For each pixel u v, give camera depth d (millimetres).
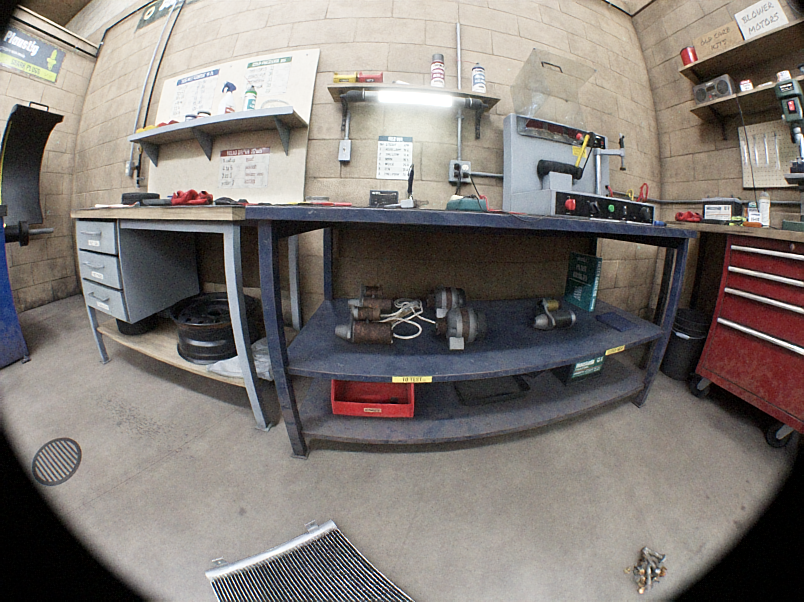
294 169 1182
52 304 738
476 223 551
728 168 750
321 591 168
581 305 1094
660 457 405
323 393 849
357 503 469
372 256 1266
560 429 731
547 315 869
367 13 1142
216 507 315
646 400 731
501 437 748
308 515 396
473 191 1270
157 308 811
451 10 1169
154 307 792
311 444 683
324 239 1164
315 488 499
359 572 238
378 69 1184
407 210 539
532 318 1015
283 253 1236
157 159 1097
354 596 168
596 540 232
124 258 635
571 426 732
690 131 1013
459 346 758
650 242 846
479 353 747
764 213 436
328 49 1152
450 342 762
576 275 1157
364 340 768
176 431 520
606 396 730
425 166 1244
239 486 422
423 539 357
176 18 970
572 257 1200
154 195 956
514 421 706
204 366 727
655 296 1383
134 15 922
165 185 1124
